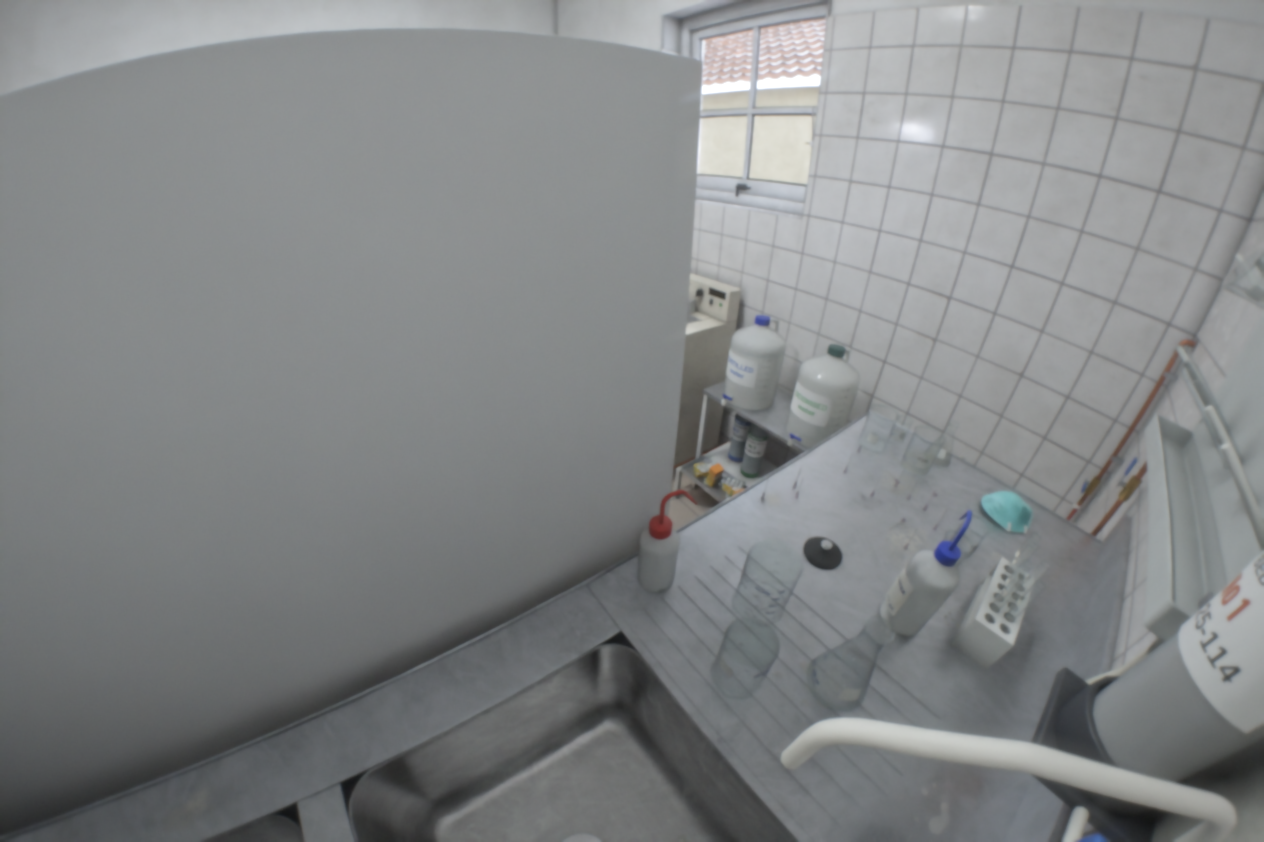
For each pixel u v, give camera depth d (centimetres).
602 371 52.9
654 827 54.2
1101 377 85.1
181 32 122.5
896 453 92.6
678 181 45.1
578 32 209.5
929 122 100.0
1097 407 87.9
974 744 12.6
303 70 22.3
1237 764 12.2
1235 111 39.5
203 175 22.0
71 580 25.8
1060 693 25.7
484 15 198.3
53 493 22.9
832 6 105.4
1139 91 54.4
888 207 121.9
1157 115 53.4
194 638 36.2
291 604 42.3
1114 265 74.4
